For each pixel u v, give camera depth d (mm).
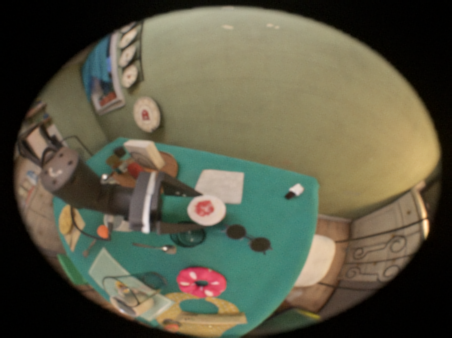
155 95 439
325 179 533
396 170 210
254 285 138
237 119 458
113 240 194
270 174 410
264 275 162
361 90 121
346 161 387
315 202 310
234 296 110
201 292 106
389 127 138
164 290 104
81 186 56
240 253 217
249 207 319
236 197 336
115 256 152
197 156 484
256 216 297
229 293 119
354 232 593
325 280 331
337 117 268
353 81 112
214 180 386
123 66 205
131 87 394
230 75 284
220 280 139
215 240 245
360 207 556
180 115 530
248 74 264
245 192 358
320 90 218
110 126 899
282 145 487
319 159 457
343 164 407
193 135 632
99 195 90
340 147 356
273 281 141
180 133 652
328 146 384
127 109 585
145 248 203
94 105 598
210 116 487
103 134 1135
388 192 313
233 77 290
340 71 108
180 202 327
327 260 300
